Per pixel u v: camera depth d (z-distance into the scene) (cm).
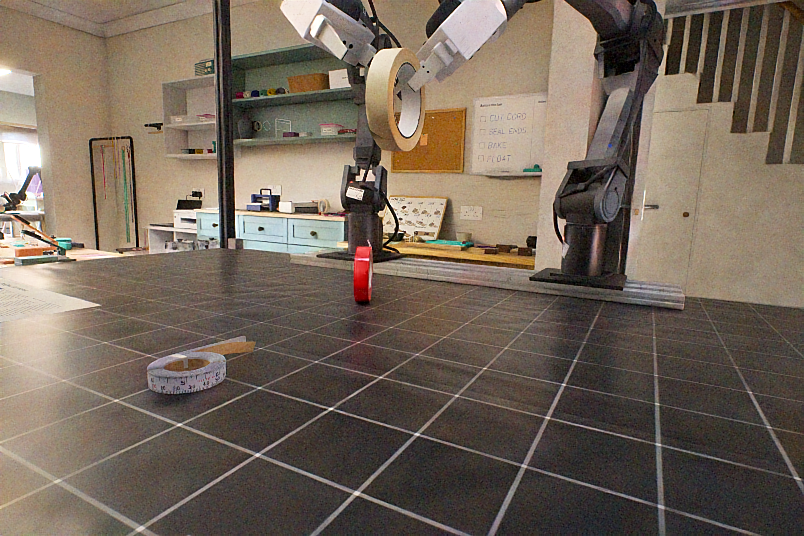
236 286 71.2
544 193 170.2
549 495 22.5
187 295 63.8
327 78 330.1
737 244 326.9
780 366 42.6
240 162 383.8
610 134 74.0
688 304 69.1
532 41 260.7
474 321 54.9
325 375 36.7
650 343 48.4
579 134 162.1
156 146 435.0
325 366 38.6
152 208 449.0
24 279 71.2
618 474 24.4
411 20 294.9
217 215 331.6
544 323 55.1
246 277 79.3
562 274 74.2
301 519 20.2
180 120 383.5
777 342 50.4
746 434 29.3
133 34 432.1
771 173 313.3
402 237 282.6
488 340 47.5
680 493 23.0
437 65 51.9
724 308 67.1
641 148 167.3
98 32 445.7
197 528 19.5
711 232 333.5
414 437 27.5
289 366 38.4
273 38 351.4
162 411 29.8
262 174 373.3
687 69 408.4
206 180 406.6
